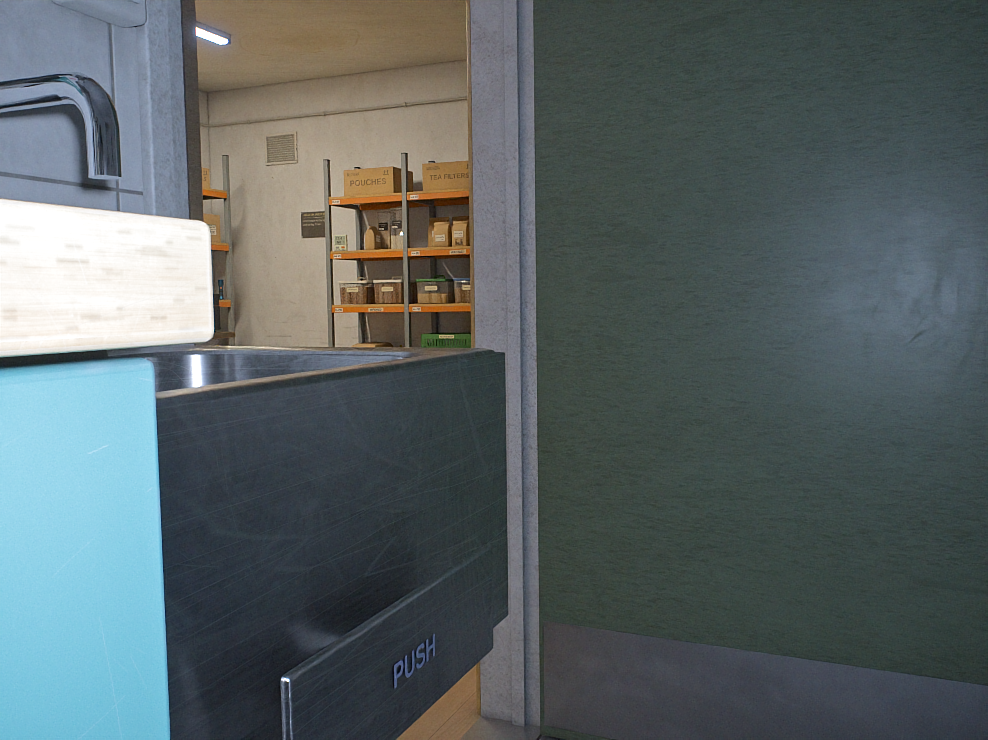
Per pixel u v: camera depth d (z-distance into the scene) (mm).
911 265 1492
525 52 1792
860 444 1547
